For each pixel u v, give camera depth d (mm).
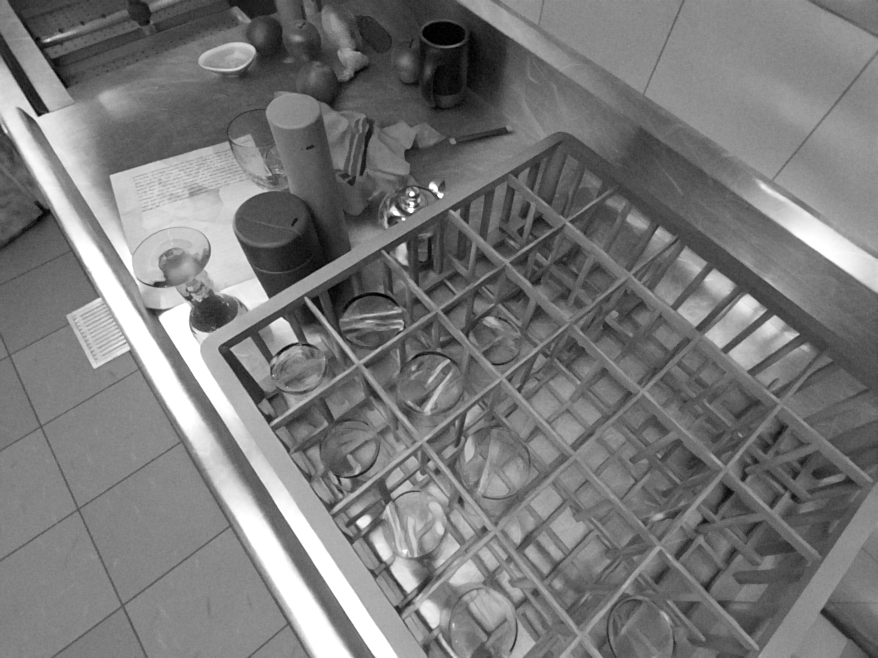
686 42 557
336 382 432
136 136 763
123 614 1179
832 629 781
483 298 644
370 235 687
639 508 520
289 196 500
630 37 607
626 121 647
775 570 425
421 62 774
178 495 1322
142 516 1291
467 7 757
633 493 512
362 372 443
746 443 421
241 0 1257
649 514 518
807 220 547
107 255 615
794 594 366
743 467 548
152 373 537
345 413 499
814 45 464
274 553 455
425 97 769
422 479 509
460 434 490
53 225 1755
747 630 451
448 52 738
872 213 505
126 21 1118
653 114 625
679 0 537
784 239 567
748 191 575
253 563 1250
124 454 1368
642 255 694
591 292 657
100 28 1002
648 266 537
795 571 398
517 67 746
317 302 577
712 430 556
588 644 341
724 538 509
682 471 542
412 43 823
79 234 626
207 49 891
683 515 388
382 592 348
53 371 1479
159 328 583
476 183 554
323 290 487
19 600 1179
